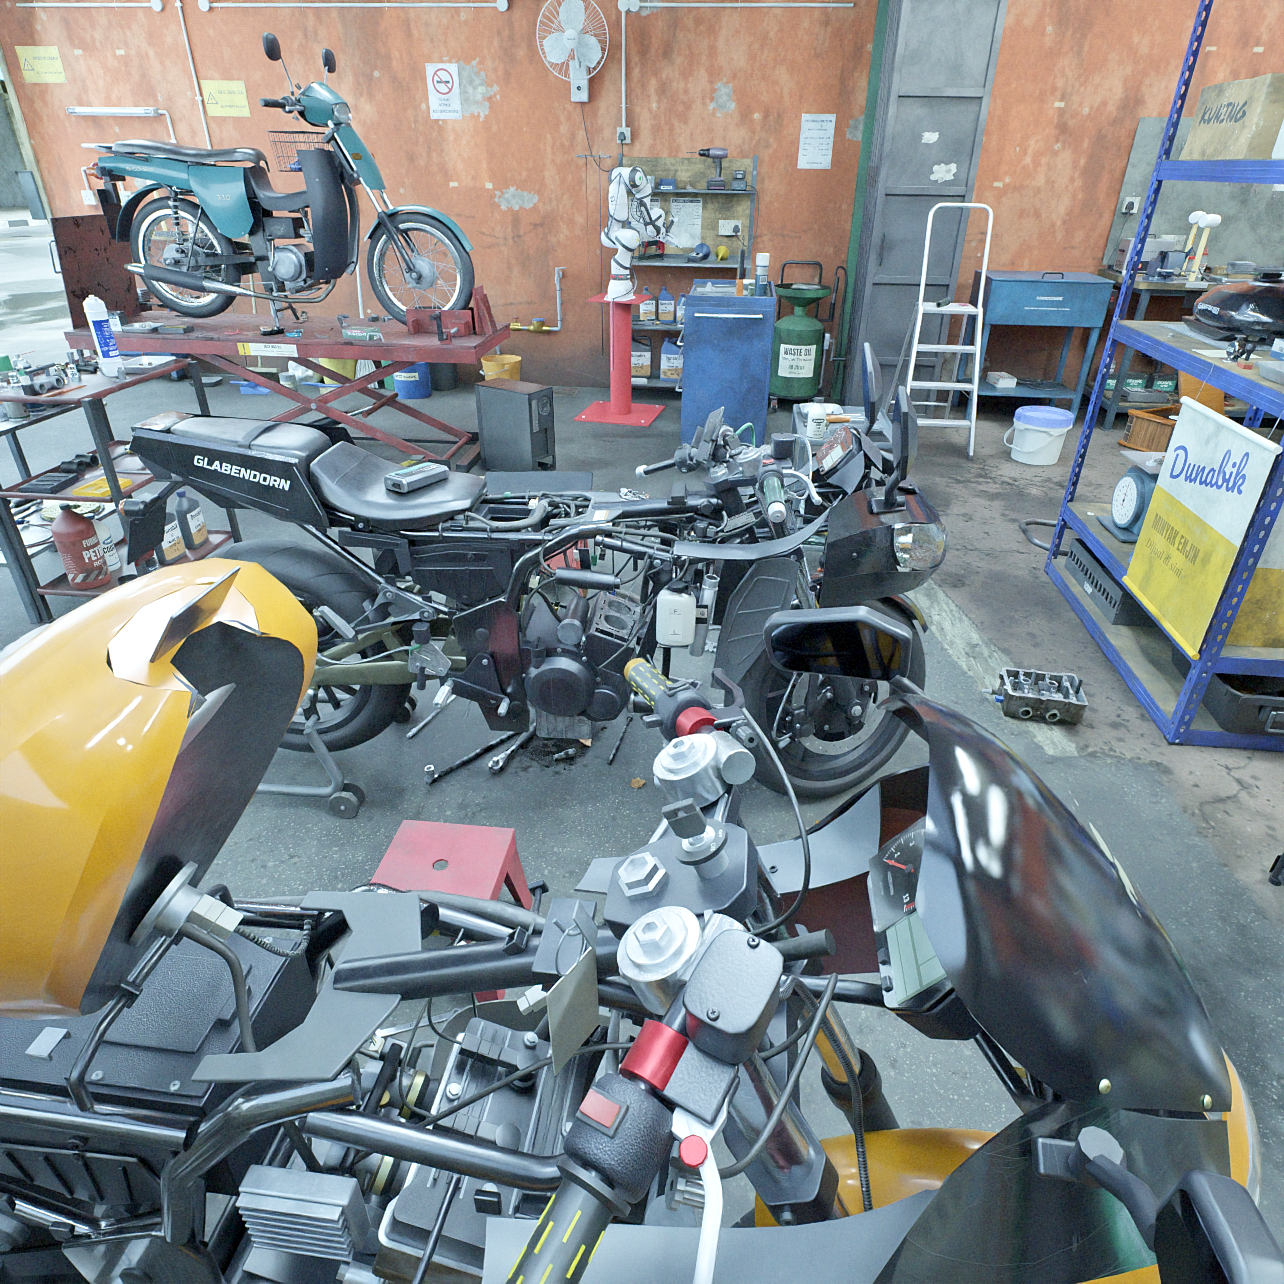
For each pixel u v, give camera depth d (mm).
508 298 5998
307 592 2020
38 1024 803
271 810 2160
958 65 4556
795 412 3228
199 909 753
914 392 5436
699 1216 1341
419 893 897
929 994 576
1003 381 5567
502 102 5400
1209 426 2318
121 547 3298
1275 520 2102
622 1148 444
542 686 1972
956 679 2758
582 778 2289
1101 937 525
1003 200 5383
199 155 3891
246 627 633
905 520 1719
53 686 516
